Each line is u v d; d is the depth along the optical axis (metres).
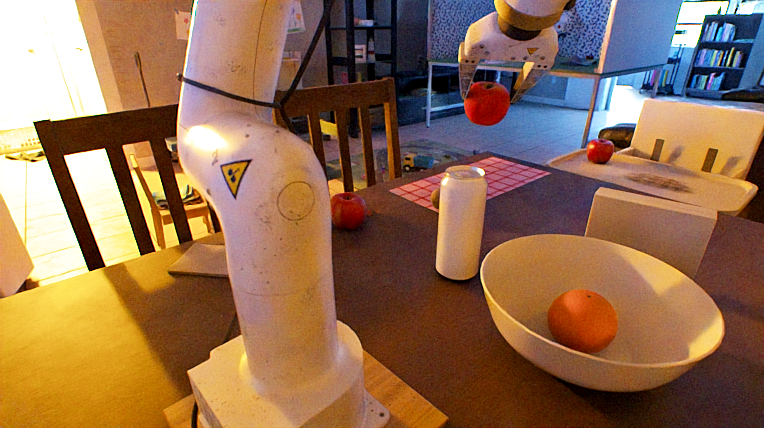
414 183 0.983
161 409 0.410
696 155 1.207
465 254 0.580
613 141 2.003
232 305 0.564
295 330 0.299
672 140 1.247
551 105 5.886
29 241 2.320
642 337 0.468
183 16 3.342
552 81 5.822
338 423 0.332
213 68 0.325
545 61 0.502
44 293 0.595
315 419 0.309
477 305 0.556
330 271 0.313
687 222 0.530
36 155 3.866
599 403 0.409
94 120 0.834
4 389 0.434
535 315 0.527
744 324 0.510
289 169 0.250
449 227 0.569
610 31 2.906
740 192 0.947
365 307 0.556
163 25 3.275
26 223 2.540
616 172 1.085
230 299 0.577
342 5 4.209
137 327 0.525
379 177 3.187
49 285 0.614
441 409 0.406
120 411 0.408
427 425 0.380
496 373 0.447
